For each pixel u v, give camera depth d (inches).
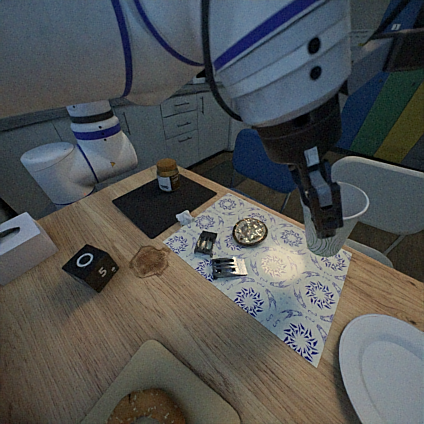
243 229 16.96
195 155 79.76
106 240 16.87
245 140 33.85
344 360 9.19
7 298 12.47
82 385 8.98
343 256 15.12
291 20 3.39
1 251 12.57
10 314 11.63
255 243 15.94
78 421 7.94
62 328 11.09
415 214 22.34
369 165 22.99
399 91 70.47
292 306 12.11
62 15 3.91
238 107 5.89
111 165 24.10
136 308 12.19
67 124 39.48
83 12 4.13
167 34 4.96
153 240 16.87
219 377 9.34
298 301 12.36
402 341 9.88
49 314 11.72
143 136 56.13
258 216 19.16
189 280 13.82
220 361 9.90
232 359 9.96
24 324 11.18
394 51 4.13
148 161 62.26
